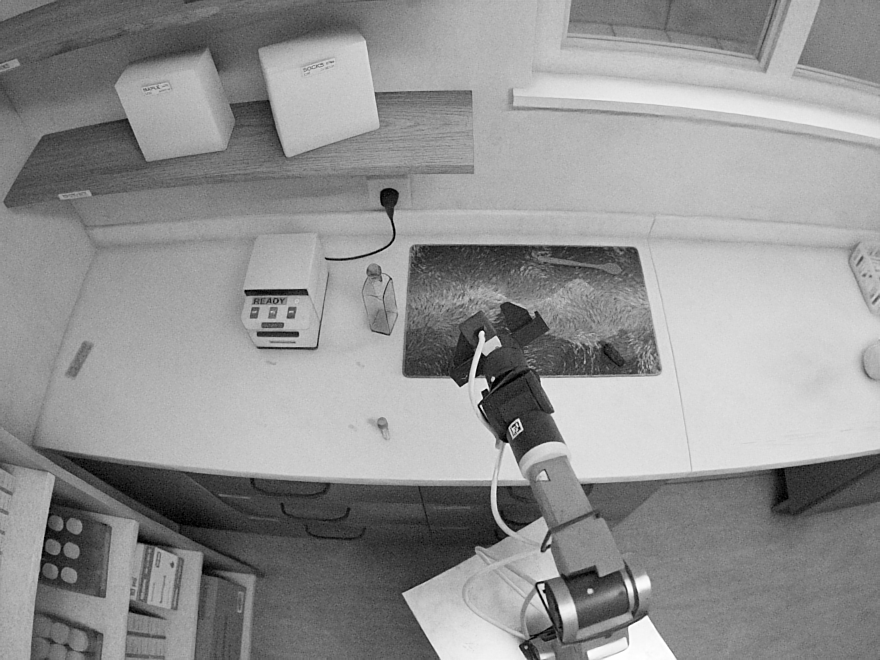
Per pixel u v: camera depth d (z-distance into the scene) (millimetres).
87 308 1187
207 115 821
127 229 1234
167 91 769
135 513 985
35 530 676
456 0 802
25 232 996
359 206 1212
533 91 941
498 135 1042
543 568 892
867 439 967
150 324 1159
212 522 1558
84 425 1028
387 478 979
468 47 878
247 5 605
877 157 987
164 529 1098
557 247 1240
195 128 839
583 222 1218
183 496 1294
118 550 946
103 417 1038
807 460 964
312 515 1352
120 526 973
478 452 1001
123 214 1211
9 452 667
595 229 1236
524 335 792
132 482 1230
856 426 985
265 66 731
